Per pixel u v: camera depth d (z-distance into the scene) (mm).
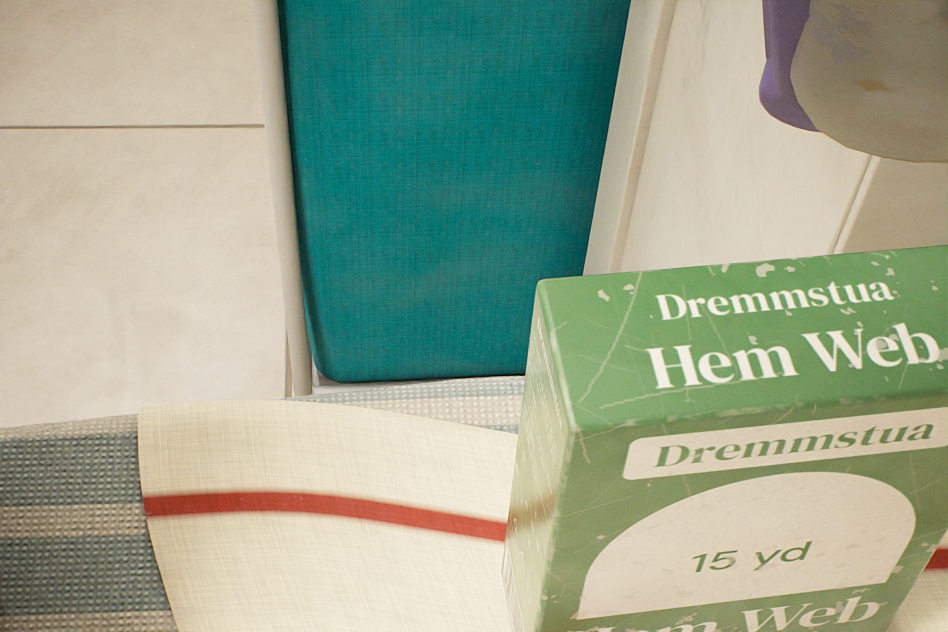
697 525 230
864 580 257
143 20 1647
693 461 214
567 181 1087
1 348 1402
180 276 1461
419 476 302
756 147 640
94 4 1655
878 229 502
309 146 1026
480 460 305
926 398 210
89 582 285
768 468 219
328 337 1230
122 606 283
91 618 281
